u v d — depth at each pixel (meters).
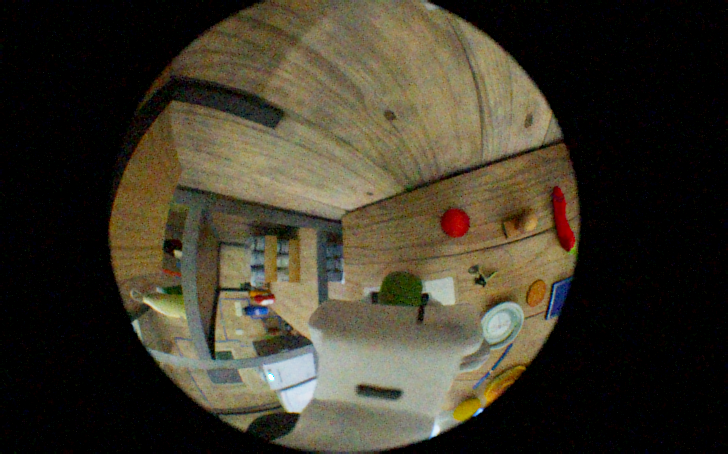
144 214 0.057
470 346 0.057
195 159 0.145
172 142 0.085
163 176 0.091
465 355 0.056
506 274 0.125
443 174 0.246
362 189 0.317
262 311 1.428
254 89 0.084
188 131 0.091
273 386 0.762
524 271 0.097
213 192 0.259
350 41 0.052
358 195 0.346
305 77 0.085
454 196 0.223
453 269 0.201
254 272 0.382
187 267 0.178
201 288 0.300
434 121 0.130
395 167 0.236
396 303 0.169
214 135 0.120
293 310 0.507
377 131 0.159
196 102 0.058
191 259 0.190
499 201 0.154
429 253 0.245
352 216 0.412
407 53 0.056
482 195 0.180
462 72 0.054
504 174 0.144
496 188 0.158
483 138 0.131
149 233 0.070
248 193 0.293
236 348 1.052
